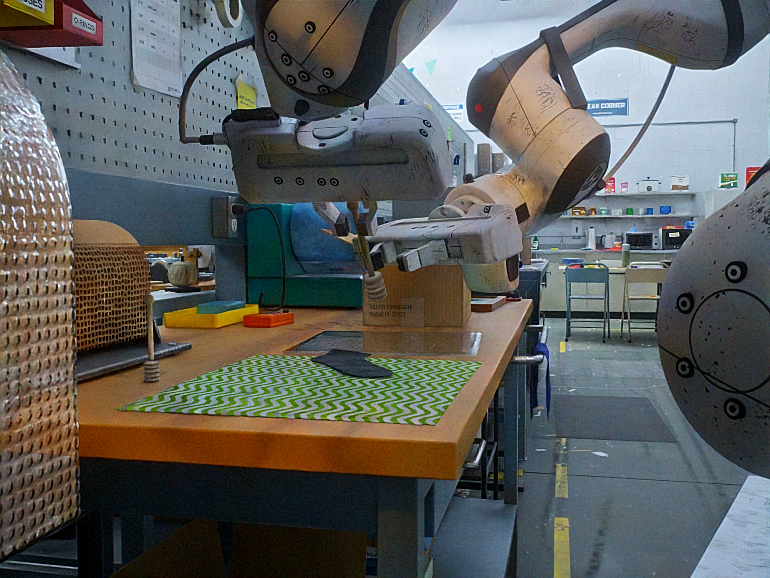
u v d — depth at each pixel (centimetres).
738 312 24.5
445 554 205.6
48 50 135.9
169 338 149.1
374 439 72.8
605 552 268.6
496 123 90.6
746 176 1038.3
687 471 362.3
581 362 688.2
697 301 26.0
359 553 135.2
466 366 113.6
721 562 91.2
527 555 266.3
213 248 239.0
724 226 26.2
